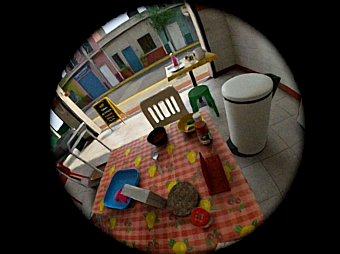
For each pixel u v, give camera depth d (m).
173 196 0.361
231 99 0.729
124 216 0.388
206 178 0.306
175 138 0.574
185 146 0.509
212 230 0.262
